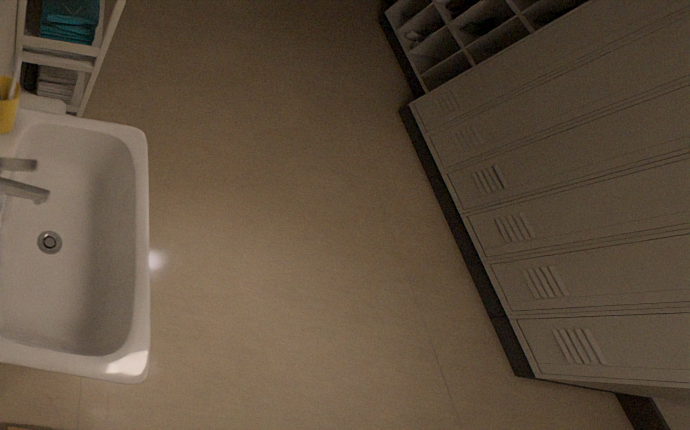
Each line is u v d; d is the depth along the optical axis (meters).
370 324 1.388
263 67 2.028
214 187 1.630
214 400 1.227
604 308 1.158
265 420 1.210
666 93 1.114
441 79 1.973
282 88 1.960
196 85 1.925
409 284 1.476
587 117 1.264
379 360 1.327
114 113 1.793
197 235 1.512
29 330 0.597
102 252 0.678
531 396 1.306
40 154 0.738
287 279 1.449
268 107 1.886
